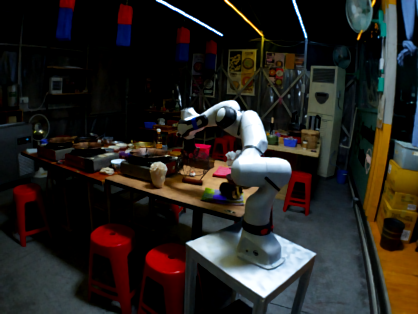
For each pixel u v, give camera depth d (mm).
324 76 4703
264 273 953
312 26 4646
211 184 1678
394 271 1540
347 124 6168
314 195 3889
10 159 2957
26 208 2647
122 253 1468
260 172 983
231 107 1233
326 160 4620
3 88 3193
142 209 3058
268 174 989
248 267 989
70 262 1898
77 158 1810
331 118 4464
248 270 970
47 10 3561
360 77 4350
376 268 1764
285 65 5341
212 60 5264
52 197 2387
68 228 2335
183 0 4443
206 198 1395
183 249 1492
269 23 4881
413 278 1422
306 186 3134
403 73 4169
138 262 1762
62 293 1541
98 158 1794
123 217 2807
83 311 1432
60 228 2378
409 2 1661
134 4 4683
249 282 899
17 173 3084
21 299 1364
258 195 1046
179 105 6948
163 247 1492
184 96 6431
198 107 6695
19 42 3242
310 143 3263
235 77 5847
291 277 942
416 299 1211
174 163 1810
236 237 1216
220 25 5526
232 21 5003
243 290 893
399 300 1241
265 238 1022
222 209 1318
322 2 3595
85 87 4547
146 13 5101
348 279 1905
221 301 1701
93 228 2141
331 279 1925
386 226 1832
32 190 2041
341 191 4119
